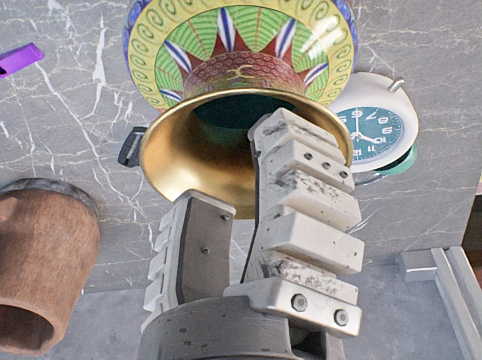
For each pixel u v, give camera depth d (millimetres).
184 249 172
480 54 457
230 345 105
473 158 563
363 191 600
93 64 450
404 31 436
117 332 702
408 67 465
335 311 116
